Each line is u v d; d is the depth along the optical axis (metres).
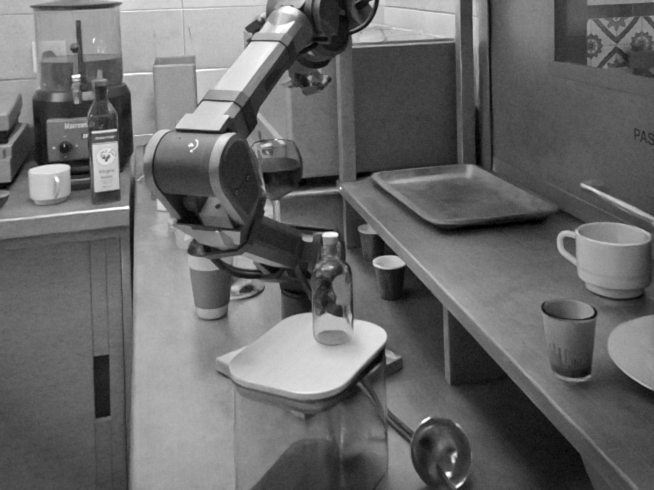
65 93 2.020
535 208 1.227
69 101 2.013
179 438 0.891
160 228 1.605
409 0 1.956
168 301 1.250
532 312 0.882
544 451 0.850
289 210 1.450
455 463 0.815
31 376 1.799
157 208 1.728
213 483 0.814
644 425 0.674
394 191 1.287
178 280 1.332
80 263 1.801
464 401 0.944
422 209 1.253
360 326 0.835
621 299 0.914
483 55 1.459
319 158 1.465
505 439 0.871
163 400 0.968
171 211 0.810
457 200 1.296
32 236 1.751
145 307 1.232
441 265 1.022
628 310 0.886
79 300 1.807
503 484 0.800
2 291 1.771
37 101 2.047
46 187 1.793
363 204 1.292
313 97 1.453
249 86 0.836
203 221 0.825
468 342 0.977
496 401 0.943
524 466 0.827
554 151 1.243
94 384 1.840
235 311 1.203
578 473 0.816
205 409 0.944
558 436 0.876
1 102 2.084
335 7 1.002
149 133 2.410
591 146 1.142
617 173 1.085
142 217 1.683
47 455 1.820
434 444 0.822
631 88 1.038
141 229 1.605
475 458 0.840
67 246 1.792
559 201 1.231
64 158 1.997
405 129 1.496
